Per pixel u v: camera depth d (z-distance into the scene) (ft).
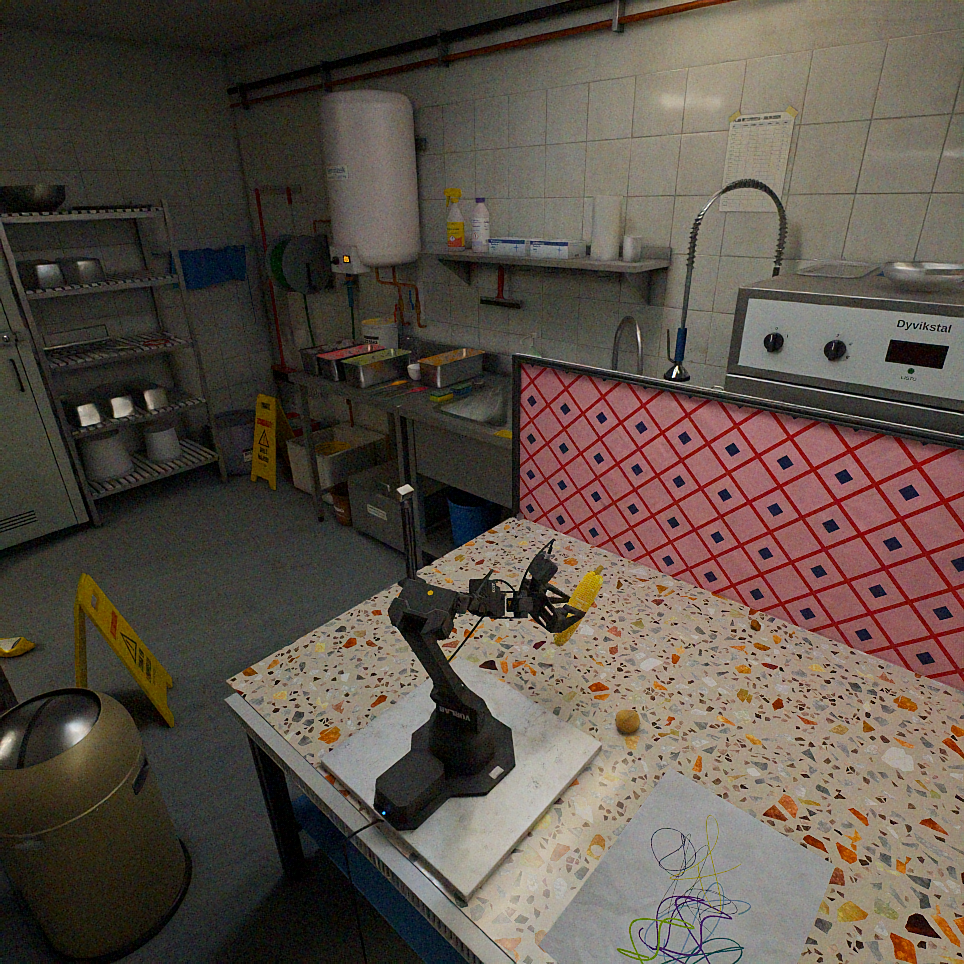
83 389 12.421
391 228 9.547
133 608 9.513
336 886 5.598
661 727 4.171
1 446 10.378
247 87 12.203
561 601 4.440
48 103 10.749
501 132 8.811
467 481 8.551
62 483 11.235
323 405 14.553
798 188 6.576
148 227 12.472
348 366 9.717
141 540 11.425
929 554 4.246
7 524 10.762
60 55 10.682
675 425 5.238
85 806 4.482
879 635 4.665
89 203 11.609
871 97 5.904
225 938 5.212
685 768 3.869
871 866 3.275
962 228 5.779
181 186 12.711
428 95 9.476
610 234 7.632
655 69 7.150
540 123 8.353
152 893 5.174
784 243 6.639
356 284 12.154
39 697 4.994
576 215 8.458
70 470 11.274
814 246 6.659
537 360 5.929
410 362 11.208
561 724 4.143
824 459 4.509
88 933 4.896
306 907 5.434
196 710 7.579
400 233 9.656
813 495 4.651
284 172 12.552
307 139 11.723
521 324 9.745
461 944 3.048
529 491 6.692
